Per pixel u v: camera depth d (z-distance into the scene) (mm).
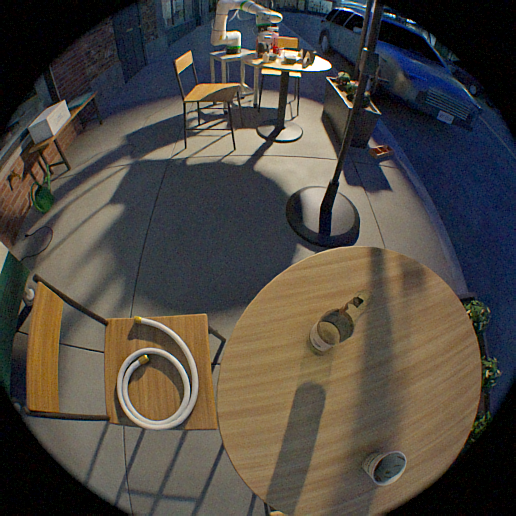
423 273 580
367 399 429
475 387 407
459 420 369
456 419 373
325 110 2358
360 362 470
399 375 450
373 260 595
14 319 935
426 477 303
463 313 518
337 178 1319
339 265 586
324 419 412
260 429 403
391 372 455
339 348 487
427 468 317
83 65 1883
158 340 753
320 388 445
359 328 508
